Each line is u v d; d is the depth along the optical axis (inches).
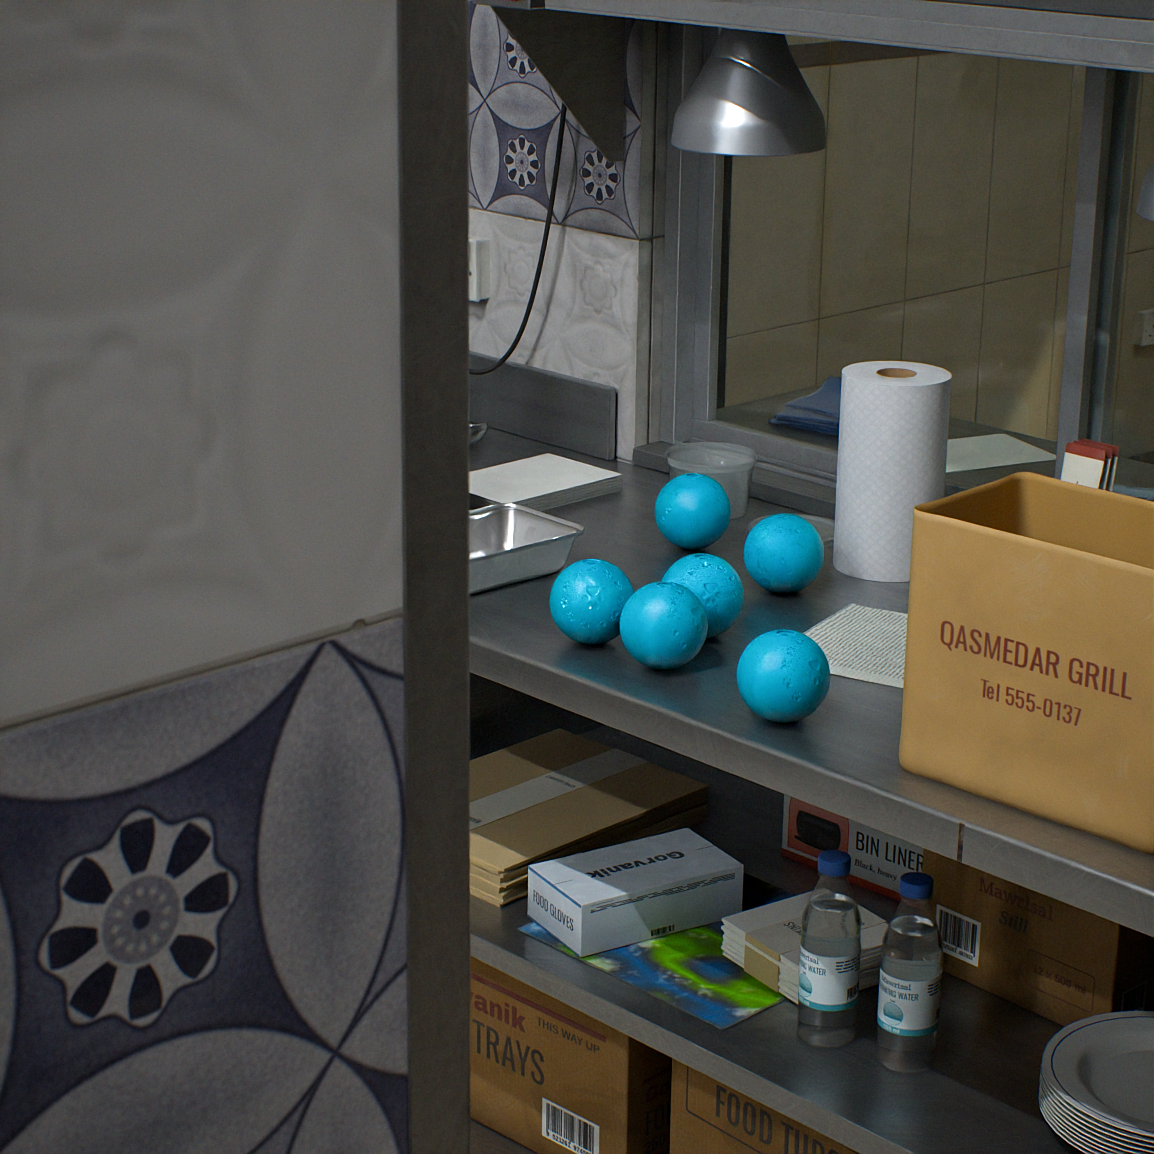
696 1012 101.35
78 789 28.43
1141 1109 91.04
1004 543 82.63
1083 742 82.13
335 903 31.79
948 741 86.23
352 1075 32.76
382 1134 33.45
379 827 32.03
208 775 29.76
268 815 30.61
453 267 30.55
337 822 31.47
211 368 28.36
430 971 33.26
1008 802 84.87
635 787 119.18
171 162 27.30
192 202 27.63
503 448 129.80
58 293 26.66
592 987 103.45
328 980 32.03
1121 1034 95.54
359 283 29.63
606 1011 102.51
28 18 25.62
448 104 29.87
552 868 108.56
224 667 29.54
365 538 30.67
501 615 103.75
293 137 28.41
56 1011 28.96
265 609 29.79
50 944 28.67
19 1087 28.84
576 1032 112.41
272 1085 31.75
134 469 27.92
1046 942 100.42
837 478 109.70
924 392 106.26
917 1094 95.32
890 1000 96.08
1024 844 82.04
